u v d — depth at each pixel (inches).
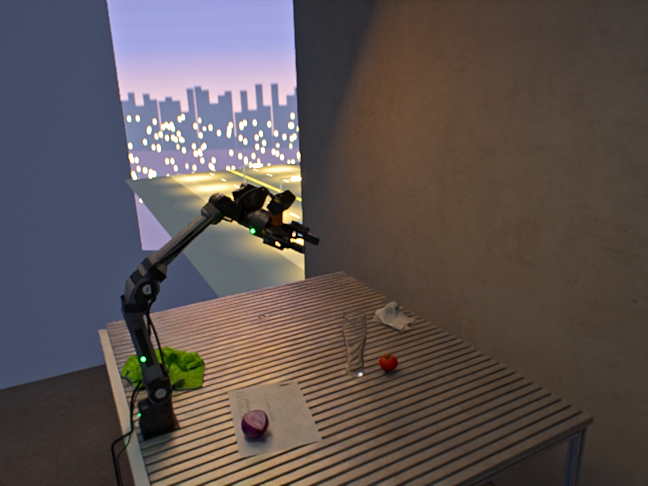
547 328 73.49
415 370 61.94
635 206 59.06
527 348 77.56
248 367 63.85
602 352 66.03
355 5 105.02
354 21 106.32
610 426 66.71
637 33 55.80
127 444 50.46
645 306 59.89
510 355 81.04
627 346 62.75
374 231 112.57
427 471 45.78
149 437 51.11
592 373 67.89
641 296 60.13
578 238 66.53
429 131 90.18
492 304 82.86
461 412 54.06
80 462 98.73
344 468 46.32
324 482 44.75
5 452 102.22
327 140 125.83
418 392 57.54
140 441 51.00
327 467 46.74
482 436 49.96
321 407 55.29
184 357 63.13
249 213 50.79
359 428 51.68
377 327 73.26
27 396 121.19
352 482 45.16
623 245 61.13
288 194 49.18
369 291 86.46
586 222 65.11
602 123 61.06
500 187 77.28
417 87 91.23
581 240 66.18
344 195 122.44
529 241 73.91
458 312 90.95
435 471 45.60
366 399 56.45
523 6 68.44
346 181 120.44
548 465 77.51
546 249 71.42
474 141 80.65
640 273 59.80
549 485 77.98
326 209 132.52
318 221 138.14
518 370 79.99
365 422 52.95
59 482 93.78
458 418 52.72
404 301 106.20
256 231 50.05
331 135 123.53
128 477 94.45
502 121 74.88
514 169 74.29
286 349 67.90
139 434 52.13
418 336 70.24
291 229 50.39
